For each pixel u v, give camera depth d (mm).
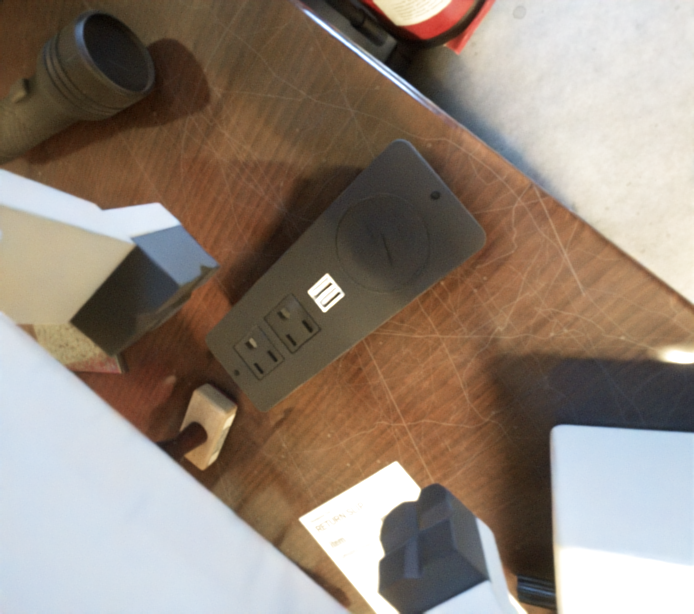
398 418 241
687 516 138
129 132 265
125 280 59
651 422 188
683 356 176
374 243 174
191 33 228
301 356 206
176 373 309
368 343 236
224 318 220
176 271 60
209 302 276
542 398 204
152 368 318
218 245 260
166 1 229
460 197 195
